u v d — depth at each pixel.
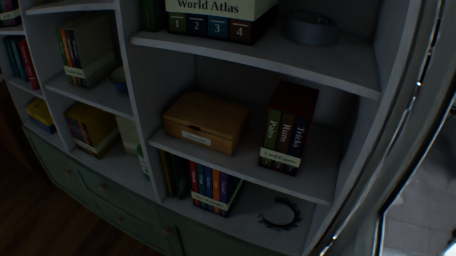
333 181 0.616
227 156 0.680
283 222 0.848
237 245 0.814
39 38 0.748
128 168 1.017
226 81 0.842
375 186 0.793
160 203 0.904
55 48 0.838
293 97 0.567
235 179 0.808
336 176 0.628
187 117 0.685
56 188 1.616
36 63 0.774
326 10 0.577
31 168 1.430
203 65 0.841
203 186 0.801
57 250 1.253
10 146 1.487
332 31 0.488
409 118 0.625
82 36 0.693
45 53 0.800
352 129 0.609
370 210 0.755
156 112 0.727
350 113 0.717
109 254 1.295
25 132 1.239
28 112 1.181
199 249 0.998
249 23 0.452
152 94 0.684
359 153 0.444
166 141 0.718
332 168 0.649
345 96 0.694
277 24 0.591
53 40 0.814
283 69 0.431
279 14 0.639
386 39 0.396
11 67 1.020
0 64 0.966
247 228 0.833
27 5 0.639
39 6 0.637
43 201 1.514
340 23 0.581
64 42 0.705
